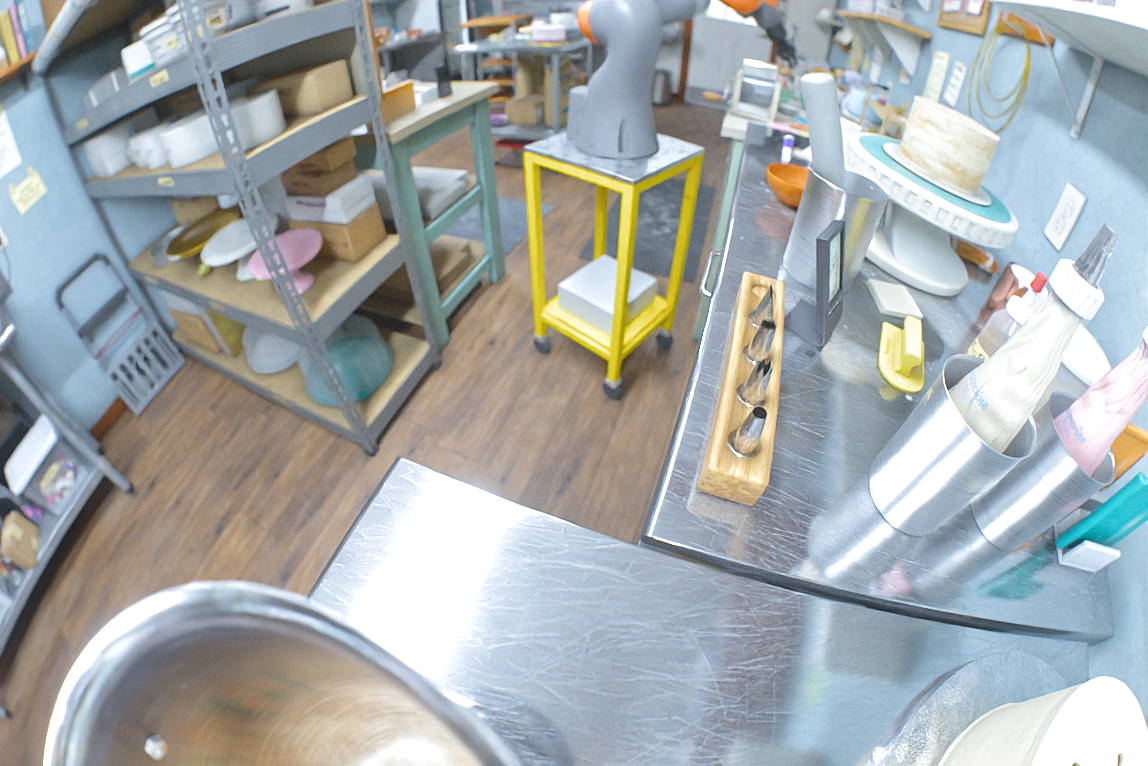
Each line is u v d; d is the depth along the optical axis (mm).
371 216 1202
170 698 110
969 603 267
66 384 1220
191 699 121
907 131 495
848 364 457
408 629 287
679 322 1887
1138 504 188
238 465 1410
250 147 749
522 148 2868
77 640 839
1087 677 177
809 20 2648
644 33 845
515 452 1474
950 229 446
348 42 863
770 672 261
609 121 1039
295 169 1031
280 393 1487
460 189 1618
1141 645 150
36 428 925
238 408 1588
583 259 2195
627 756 230
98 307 1322
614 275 1570
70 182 996
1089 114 317
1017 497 266
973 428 246
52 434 909
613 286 1527
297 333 1048
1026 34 416
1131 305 281
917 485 290
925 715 207
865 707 231
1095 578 241
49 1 418
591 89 1018
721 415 364
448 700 95
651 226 2415
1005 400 219
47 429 926
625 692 260
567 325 1570
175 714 112
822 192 461
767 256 596
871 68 1663
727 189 1314
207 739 127
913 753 189
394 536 336
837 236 428
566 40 2314
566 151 1129
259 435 1503
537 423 1550
